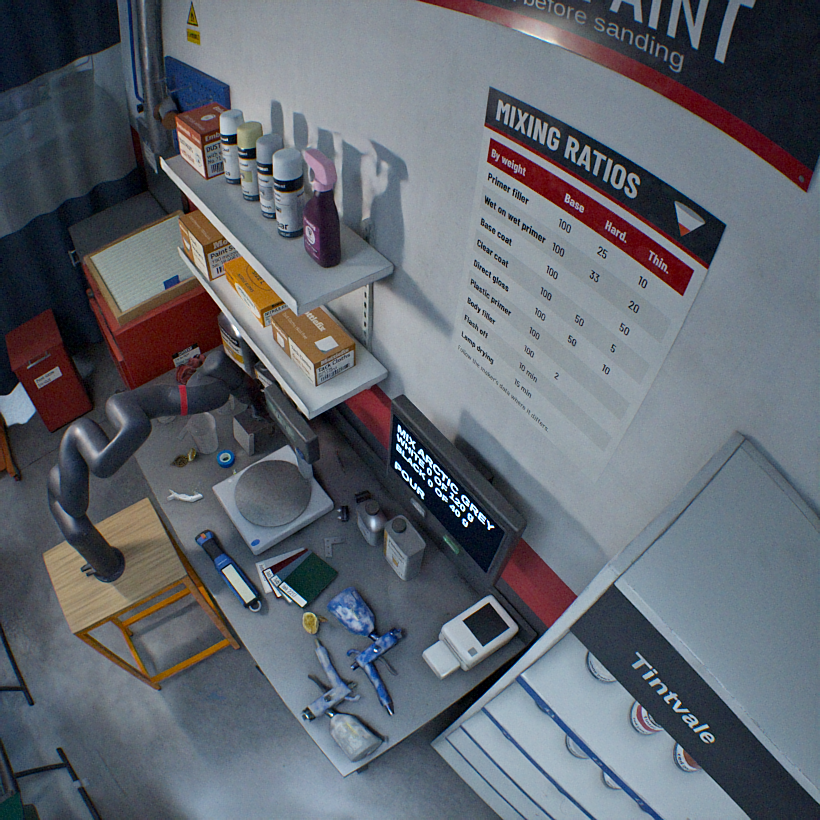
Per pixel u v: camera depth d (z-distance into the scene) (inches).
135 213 100.75
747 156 19.42
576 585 48.04
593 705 33.98
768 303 22.41
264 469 69.67
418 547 59.94
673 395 30.29
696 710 20.72
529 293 36.34
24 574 94.65
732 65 16.95
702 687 19.82
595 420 36.78
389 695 56.30
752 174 19.73
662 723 23.57
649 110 22.50
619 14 19.92
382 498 70.97
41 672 82.64
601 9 20.50
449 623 57.47
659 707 23.26
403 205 42.77
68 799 67.64
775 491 24.52
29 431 115.76
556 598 52.02
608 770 31.36
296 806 75.09
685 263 25.56
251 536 64.66
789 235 19.62
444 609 62.65
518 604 59.40
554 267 33.38
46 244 101.23
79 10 68.58
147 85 71.47
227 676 88.68
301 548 66.16
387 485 71.00
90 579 63.10
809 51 13.95
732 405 26.94
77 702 80.66
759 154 18.65
